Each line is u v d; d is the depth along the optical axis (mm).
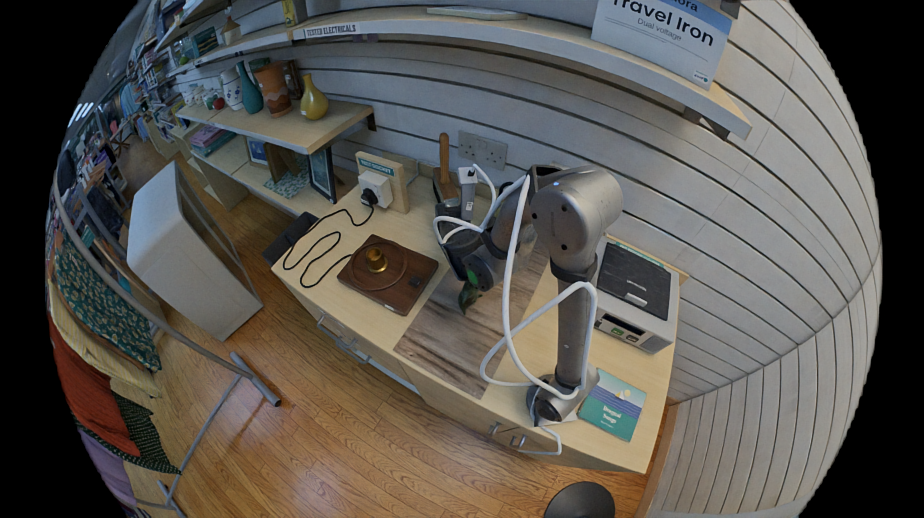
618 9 258
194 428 1044
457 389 557
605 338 624
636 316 559
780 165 334
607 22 283
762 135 330
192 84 1282
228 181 1925
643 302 551
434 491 1058
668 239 652
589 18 386
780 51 172
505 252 389
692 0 177
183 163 2664
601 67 284
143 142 3615
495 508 1014
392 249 720
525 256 753
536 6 414
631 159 565
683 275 680
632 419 501
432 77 657
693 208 551
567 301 308
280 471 1027
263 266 1731
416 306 664
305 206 1023
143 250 734
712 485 612
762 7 127
